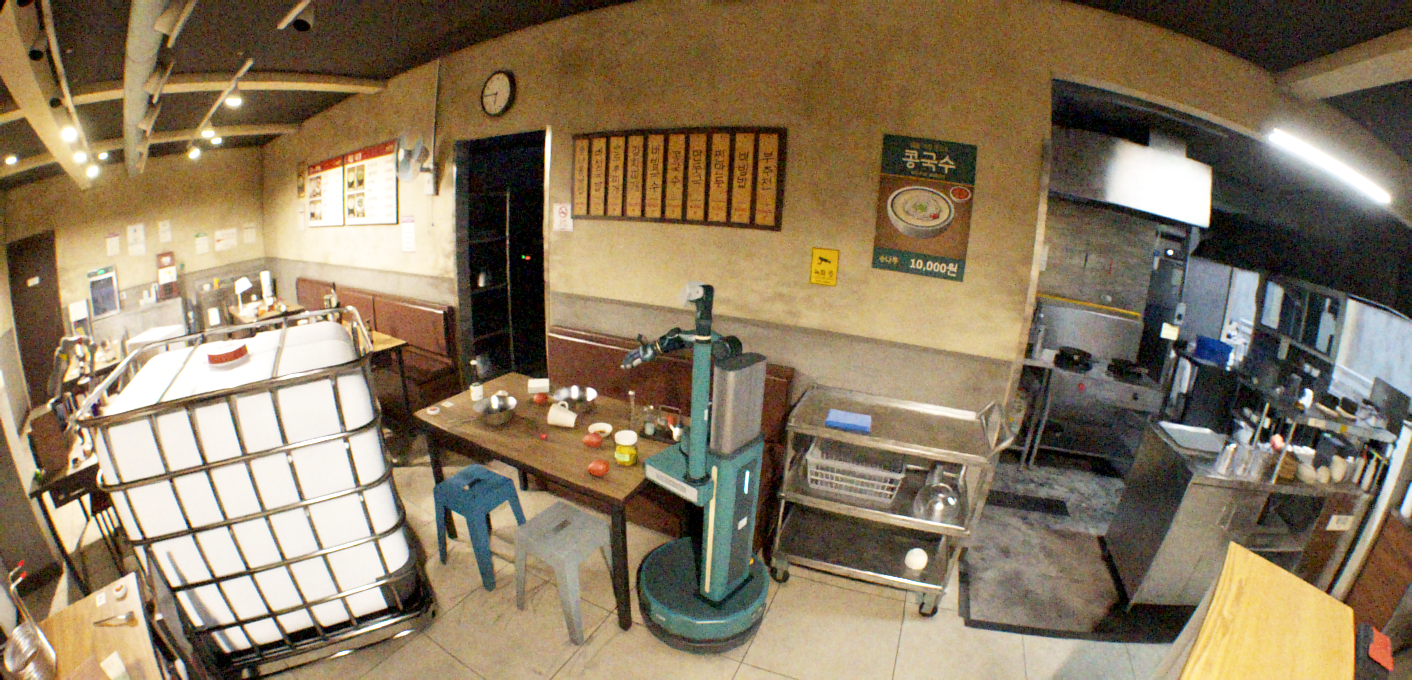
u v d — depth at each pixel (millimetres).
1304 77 717
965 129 1794
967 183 1850
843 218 2115
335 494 1281
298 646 1189
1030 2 1495
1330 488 916
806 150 2103
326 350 1455
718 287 2442
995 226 1845
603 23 2330
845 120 1998
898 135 1919
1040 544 2276
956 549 1723
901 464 1970
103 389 766
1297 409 1044
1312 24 457
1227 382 2885
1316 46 531
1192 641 865
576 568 1683
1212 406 3002
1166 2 1027
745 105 2159
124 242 2927
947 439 1788
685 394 2558
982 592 1977
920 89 1827
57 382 772
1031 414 3588
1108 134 2793
